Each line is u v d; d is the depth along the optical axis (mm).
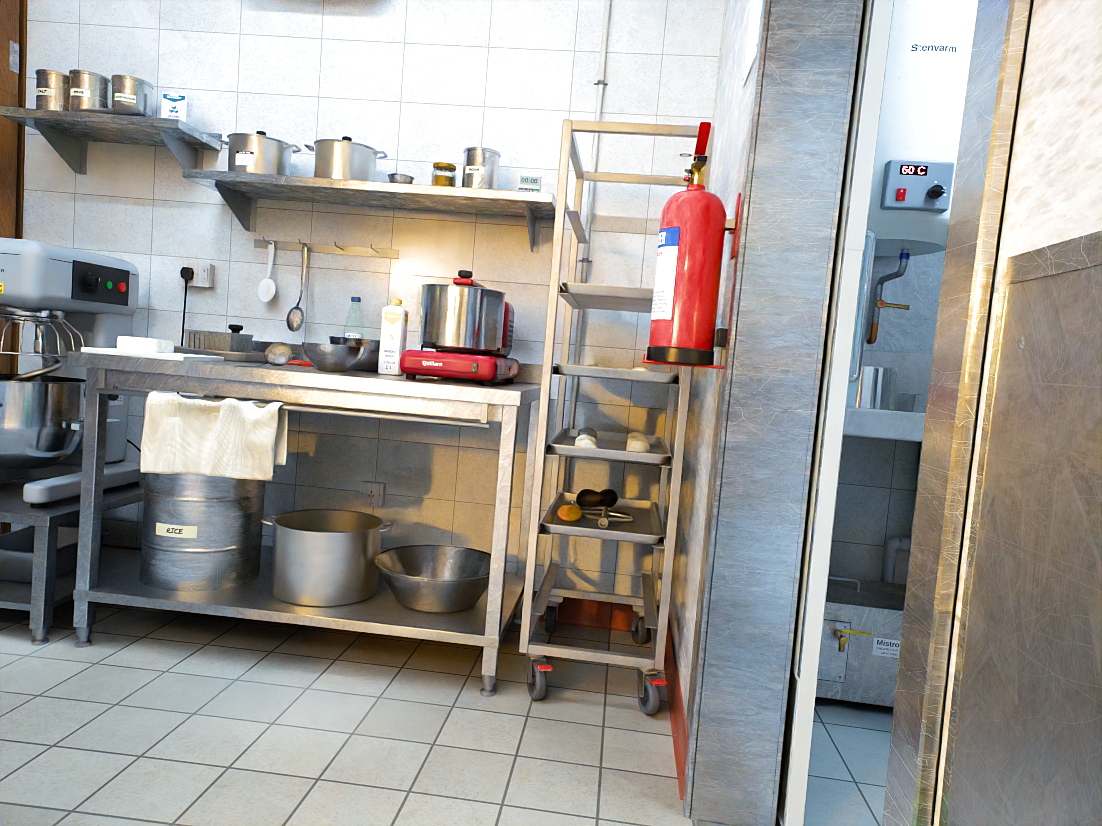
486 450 2734
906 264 2315
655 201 2625
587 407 2688
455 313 2128
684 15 2583
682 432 2014
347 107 2720
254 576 2411
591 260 2656
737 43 2071
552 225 2666
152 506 2265
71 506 2308
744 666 1583
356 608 2221
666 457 2054
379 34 2694
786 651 1572
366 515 2483
